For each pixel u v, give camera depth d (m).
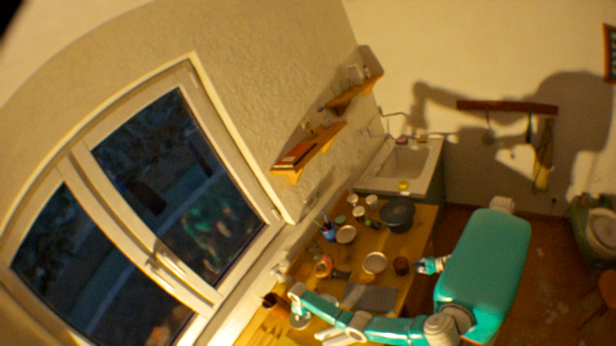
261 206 1.179
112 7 0.271
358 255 1.288
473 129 1.660
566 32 0.665
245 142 0.989
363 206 1.591
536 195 1.672
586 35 0.559
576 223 1.236
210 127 0.876
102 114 0.477
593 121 0.915
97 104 0.414
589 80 0.759
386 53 1.572
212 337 0.896
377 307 1.009
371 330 0.680
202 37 0.681
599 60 0.598
